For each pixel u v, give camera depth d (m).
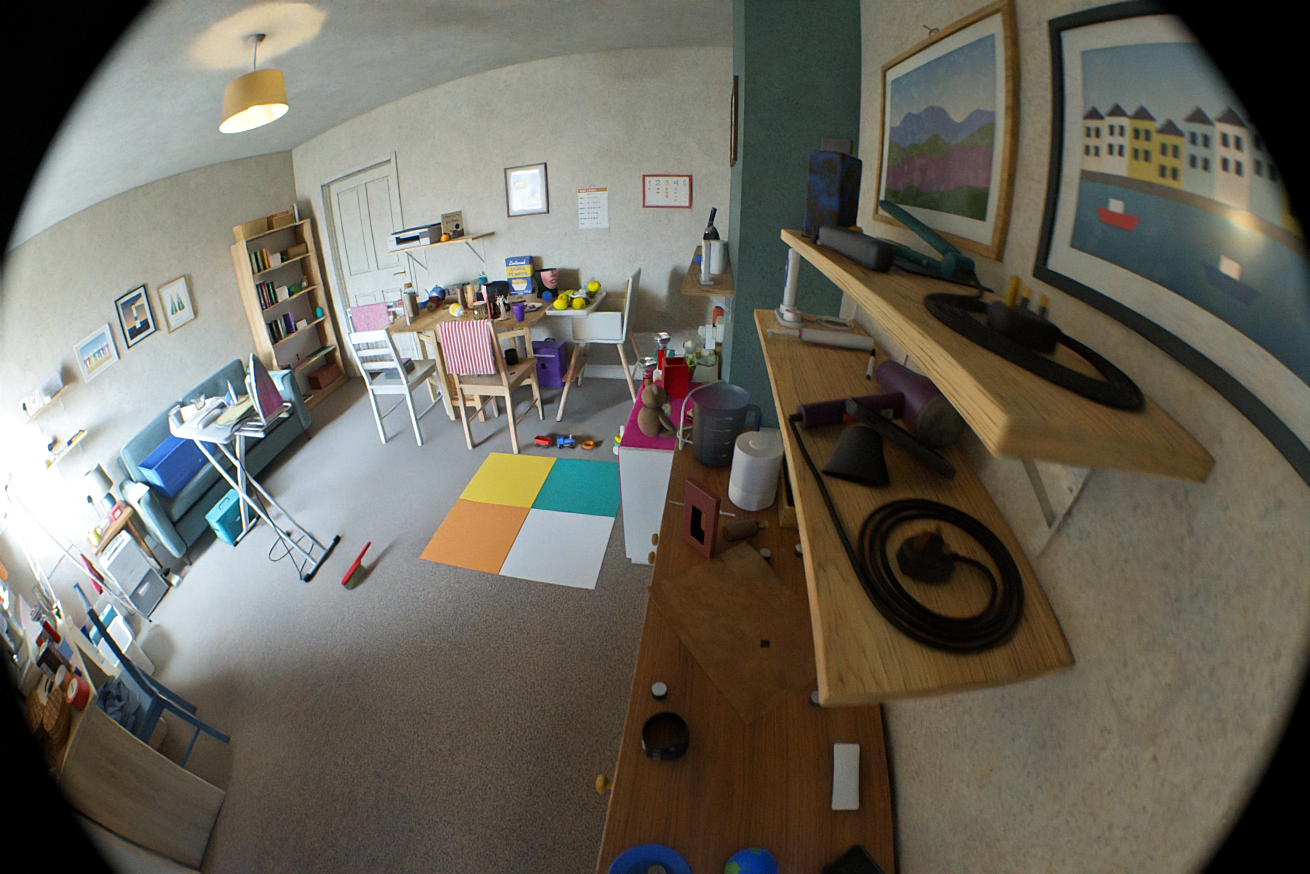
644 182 2.495
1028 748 0.243
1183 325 0.125
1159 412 0.151
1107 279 0.201
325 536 1.912
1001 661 0.245
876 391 0.622
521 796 1.032
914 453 0.412
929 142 0.470
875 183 0.744
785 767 0.513
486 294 2.484
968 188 0.400
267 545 1.800
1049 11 0.118
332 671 1.288
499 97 2.163
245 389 2.344
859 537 0.363
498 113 2.240
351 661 1.346
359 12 0.750
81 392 0.868
